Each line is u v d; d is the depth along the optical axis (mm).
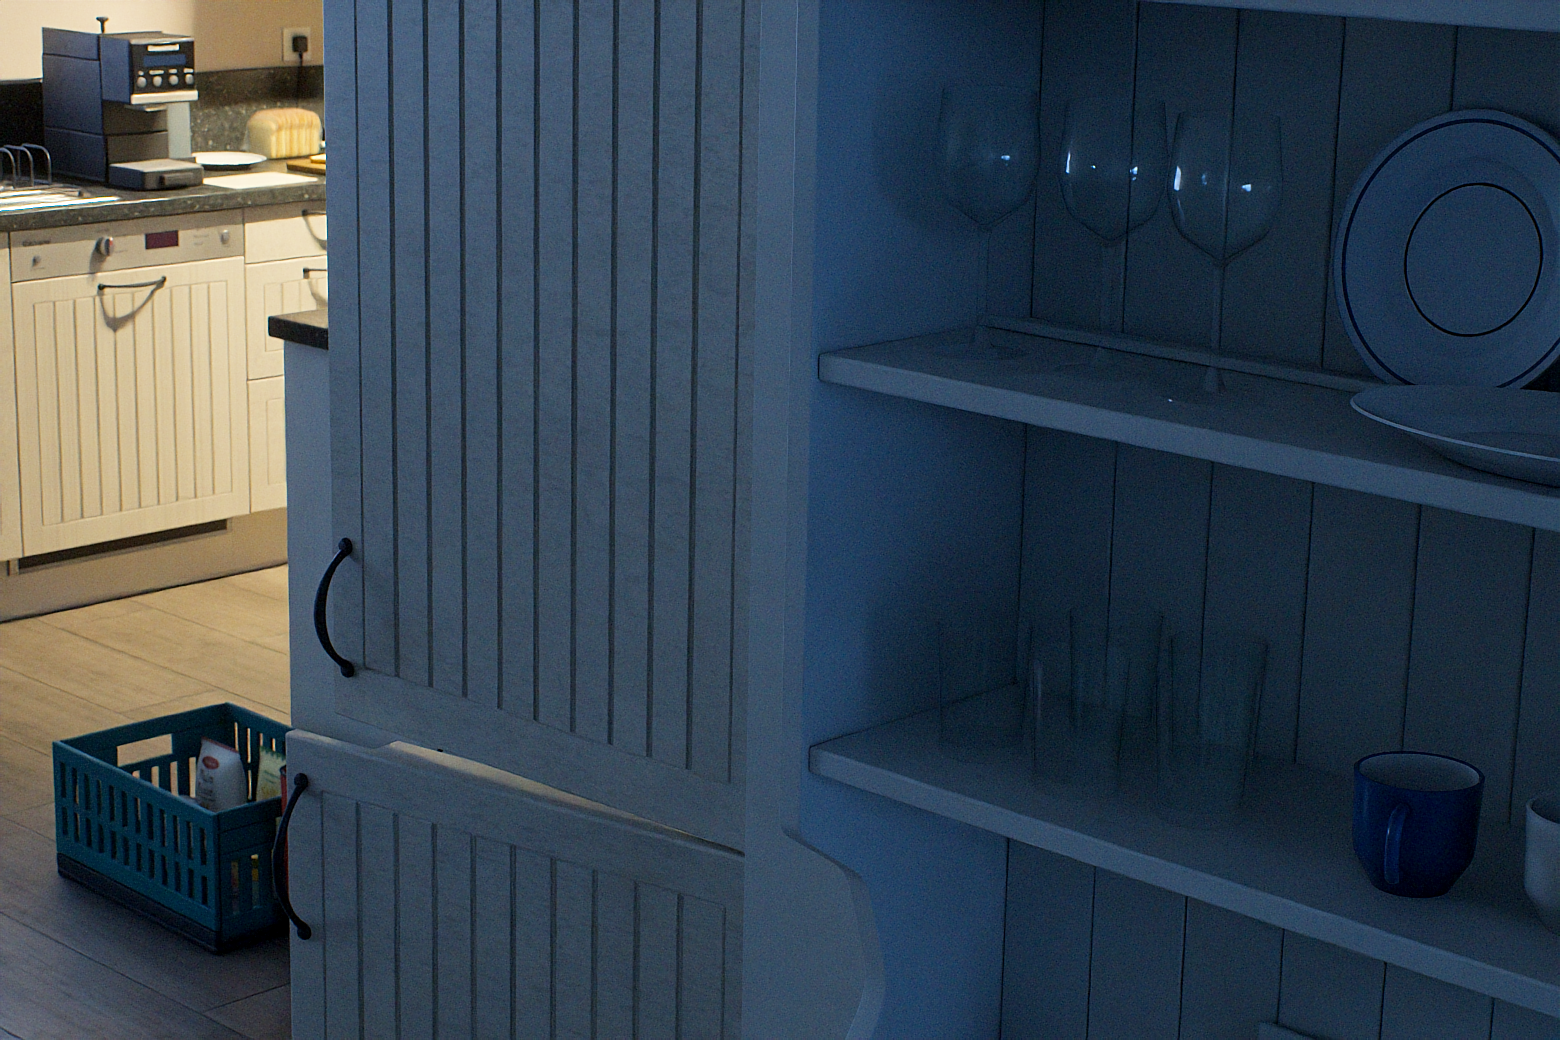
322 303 6750
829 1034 2506
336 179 2794
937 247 2109
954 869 2260
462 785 2756
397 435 2797
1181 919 2192
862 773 2071
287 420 5011
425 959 2829
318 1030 2938
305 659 5087
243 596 6604
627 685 2638
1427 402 1816
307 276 6705
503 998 2777
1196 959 2187
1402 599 2009
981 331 2133
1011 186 2157
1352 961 2088
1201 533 2121
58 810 4866
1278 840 1934
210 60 7118
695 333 2507
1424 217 1933
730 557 2523
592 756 2685
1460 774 1864
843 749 2100
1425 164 1923
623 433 2587
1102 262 2144
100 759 4907
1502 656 1961
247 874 4584
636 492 2588
